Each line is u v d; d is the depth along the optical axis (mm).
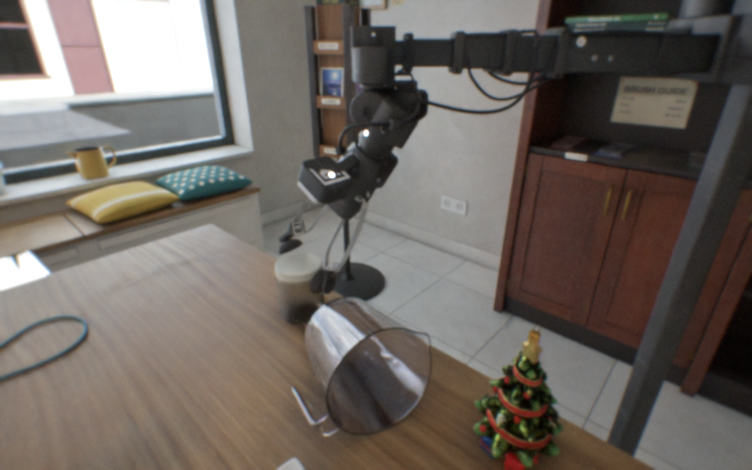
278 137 2707
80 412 473
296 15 2549
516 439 384
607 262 1506
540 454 425
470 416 468
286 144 2771
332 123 1742
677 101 1473
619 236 1449
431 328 1801
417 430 451
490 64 514
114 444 435
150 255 828
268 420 463
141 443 436
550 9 1367
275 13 2441
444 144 2243
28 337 594
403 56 510
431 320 1854
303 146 2884
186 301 679
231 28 2329
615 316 1555
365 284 2082
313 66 1634
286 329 612
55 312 650
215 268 780
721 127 534
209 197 2052
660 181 1313
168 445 434
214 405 482
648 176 1331
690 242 587
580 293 1615
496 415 399
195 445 434
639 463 416
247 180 2140
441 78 2127
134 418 465
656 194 1337
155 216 1832
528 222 1670
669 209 1325
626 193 1391
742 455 1243
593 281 1564
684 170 1267
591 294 1586
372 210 2812
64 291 706
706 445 1274
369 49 432
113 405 482
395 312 1909
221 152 2510
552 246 1638
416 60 516
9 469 409
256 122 2553
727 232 1237
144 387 507
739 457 1237
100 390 503
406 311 1917
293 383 514
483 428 403
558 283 1671
